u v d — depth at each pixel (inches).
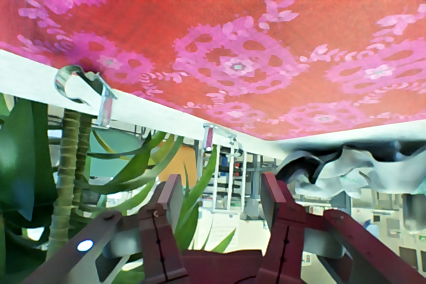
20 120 12.33
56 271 3.17
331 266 4.07
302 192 16.03
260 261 3.30
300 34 3.97
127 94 7.33
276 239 3.37
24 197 14.24
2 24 4.40
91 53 5.06
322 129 8.84
